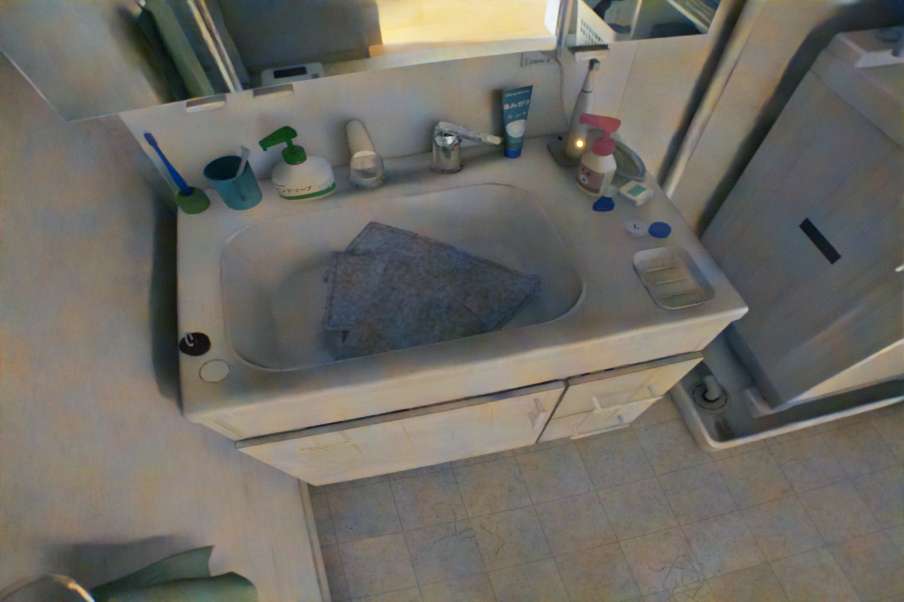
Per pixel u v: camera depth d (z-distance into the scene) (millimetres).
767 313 1276
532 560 1251
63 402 525
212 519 776
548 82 878
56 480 476
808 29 913
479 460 1400
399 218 949
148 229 879
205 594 543
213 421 758
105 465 561
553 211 888
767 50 943
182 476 732
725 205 1315
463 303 898
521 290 930
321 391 715
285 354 897
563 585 1215
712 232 1405
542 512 1318
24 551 412
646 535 1276
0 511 402
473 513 1321
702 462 1378
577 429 1295
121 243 764
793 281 1156
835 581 1197
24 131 581
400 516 1319
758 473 1355
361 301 947
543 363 816
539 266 933
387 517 1318
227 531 813
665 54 910
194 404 704
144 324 769
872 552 1230
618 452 1403
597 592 1203
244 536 871
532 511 1320
